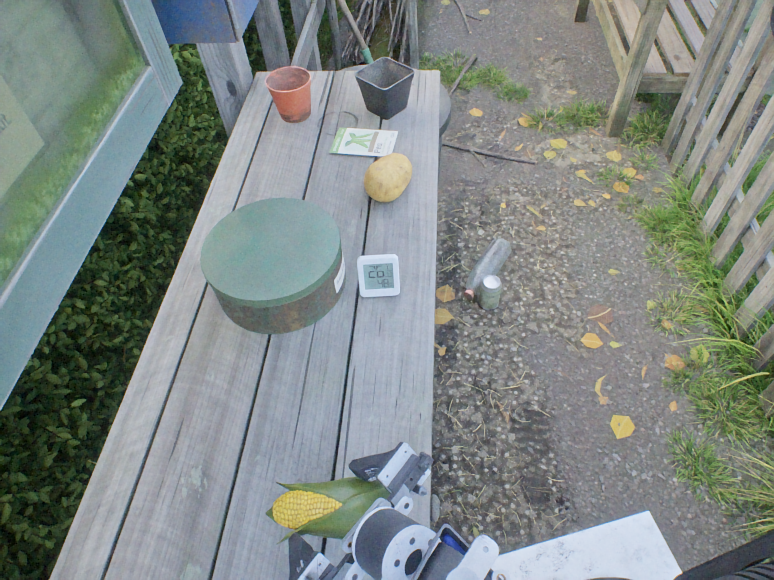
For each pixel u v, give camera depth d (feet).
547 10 10.028
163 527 2.048
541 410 5.145
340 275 2.609
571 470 4.784
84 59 2.102
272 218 2.656
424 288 2.699
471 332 5.726
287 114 3.553
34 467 3.600
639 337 5.594
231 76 3.746
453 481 4.771
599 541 2.986
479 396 5.265
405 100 3.589
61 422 3.904
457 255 6.398
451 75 8.721
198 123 5.117
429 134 3.472
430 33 9.701
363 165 3.312
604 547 2.966
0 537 3.288
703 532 4.423
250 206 2.717
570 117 7.935
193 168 5.338
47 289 1.500
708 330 5.607
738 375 5.261
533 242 6.475
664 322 5.685
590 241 6.445
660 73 6.910
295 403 2.342
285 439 2.242
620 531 3.012
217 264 2.485
